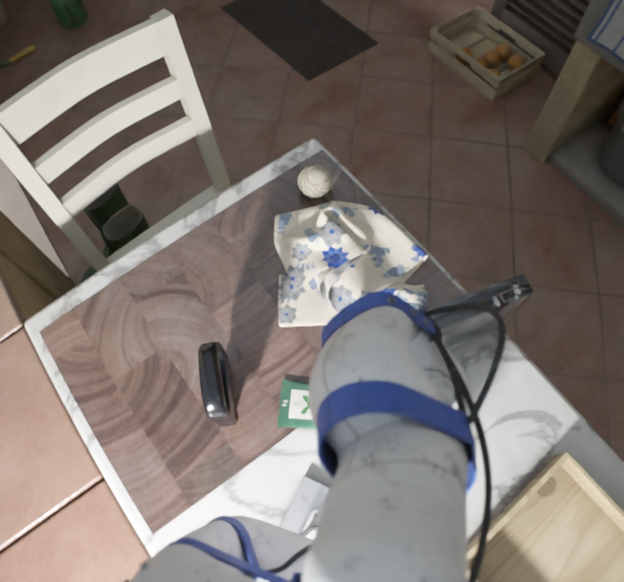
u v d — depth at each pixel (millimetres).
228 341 811
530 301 1652
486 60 2048
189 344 810
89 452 763
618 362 1559
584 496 695
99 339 815
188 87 1010
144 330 820
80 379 787
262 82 2079
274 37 2193
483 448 327
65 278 1599
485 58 2048
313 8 2274
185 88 1007
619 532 672
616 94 1825
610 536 671
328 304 828
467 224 1777
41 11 2355
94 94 2082
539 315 1631
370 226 876
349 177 939
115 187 1415
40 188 930
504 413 757
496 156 1902
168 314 831
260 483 722
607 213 1790
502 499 705
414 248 858
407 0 2307
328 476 725
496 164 1886
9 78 2152
